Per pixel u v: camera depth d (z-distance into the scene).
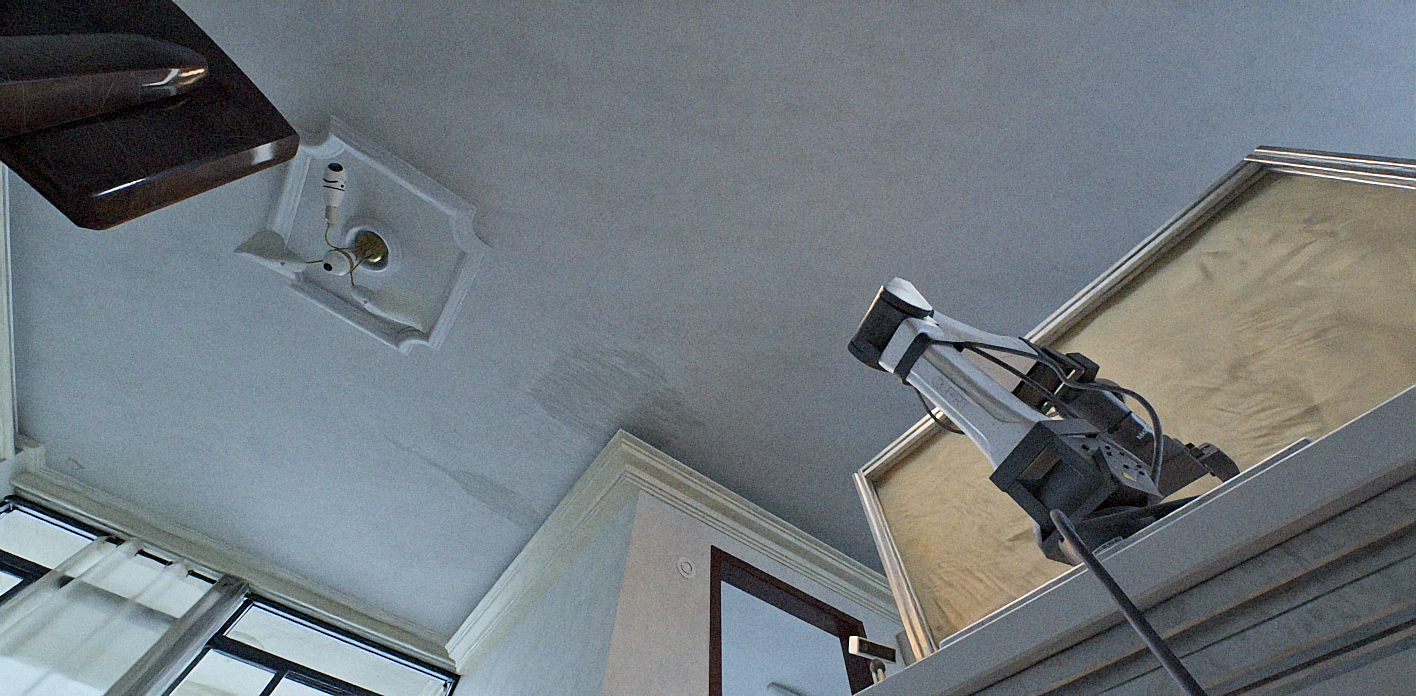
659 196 1.847
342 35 1.623
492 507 2.699
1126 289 1.166
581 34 1.599
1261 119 1.623
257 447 2.564
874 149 1.734
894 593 1.163
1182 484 0.470
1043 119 1.660
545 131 1.751
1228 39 1.519
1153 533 0.221
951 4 1.515
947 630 1.059
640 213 1.881
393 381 2.314
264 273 2.067
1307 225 0.913
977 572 1.075
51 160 0.257
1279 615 0.181
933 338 0.499
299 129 1.764
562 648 1.985
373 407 2.396
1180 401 0.930
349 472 2.621
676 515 2.293
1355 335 0.771
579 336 2.153
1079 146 1.695
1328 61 1.532
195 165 0.318
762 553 2.459
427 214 1.915
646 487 2.288
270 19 1.607
